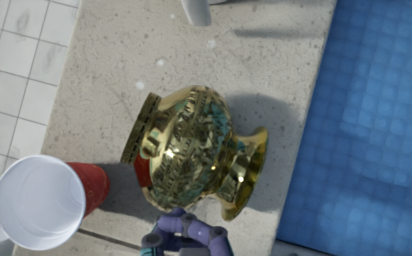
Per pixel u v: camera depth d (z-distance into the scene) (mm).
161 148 278
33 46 1299
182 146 272
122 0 407
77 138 404
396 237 470
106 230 398
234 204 310
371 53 481
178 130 276
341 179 477
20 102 1294
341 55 483
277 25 394
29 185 329
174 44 401
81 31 408
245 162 307
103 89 404
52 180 367
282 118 390
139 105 401
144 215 396
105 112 403
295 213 479
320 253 489
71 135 404
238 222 389
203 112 283
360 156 477
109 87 404
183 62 399
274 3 395
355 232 473
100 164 401
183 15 401
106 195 387
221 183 307
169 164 274
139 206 396
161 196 288
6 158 1289
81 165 346
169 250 221
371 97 479
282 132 389
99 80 405
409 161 472
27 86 1294
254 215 388
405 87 476
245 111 393
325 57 485
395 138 475
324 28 391
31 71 1296
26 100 1293
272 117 391
